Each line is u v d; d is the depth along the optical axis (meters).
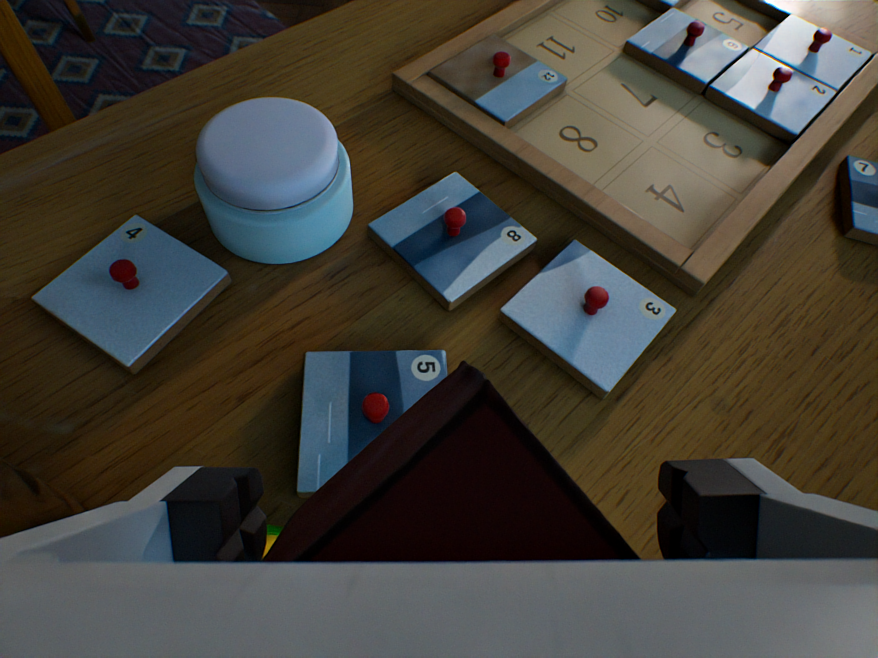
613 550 0.073
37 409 0.227
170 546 0.085
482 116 0.317
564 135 0.324
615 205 0.290
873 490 0.234
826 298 0.284
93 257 0.255
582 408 0.244
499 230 0.280
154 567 0.050
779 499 0.077
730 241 0.283
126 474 0.217
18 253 0.265
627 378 0.253
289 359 0.246
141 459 0.220
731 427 0.244
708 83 0.347
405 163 0.311
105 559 0.077
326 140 0.250
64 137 0.305
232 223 0.248
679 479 0.090
